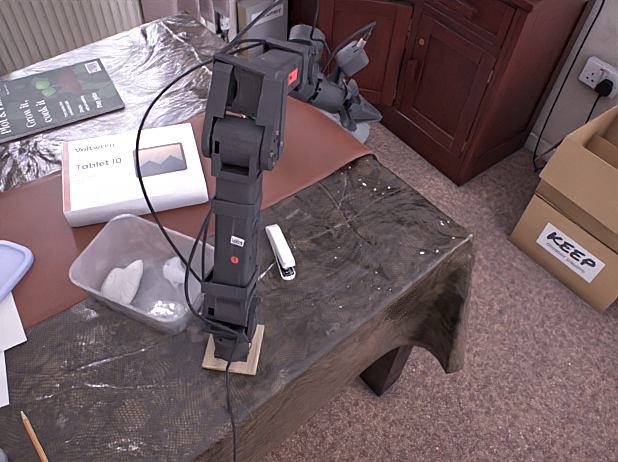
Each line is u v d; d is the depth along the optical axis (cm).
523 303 181.3
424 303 113.8
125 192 100.0
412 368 164.6
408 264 98.9
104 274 94.6
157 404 80.7
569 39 185.6
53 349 85.5
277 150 66.4
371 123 236.2
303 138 118.3
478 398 159.6
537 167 223.5
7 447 75.9
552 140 220.0
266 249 99.8
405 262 99.2
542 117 218.8
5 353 84.7
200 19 208.5
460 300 108.7
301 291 94.4
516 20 158.6
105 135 117.1
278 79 60.6
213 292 74.2
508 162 224.5
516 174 220.3
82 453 75.9
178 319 86.5
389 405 157.0
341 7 194.4
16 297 90.9
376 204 108.1
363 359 109.6
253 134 61.8
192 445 76.9
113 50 136.8
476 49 175.5
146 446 76.8
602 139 171.6
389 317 98.3
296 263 98.1
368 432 151.9
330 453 147.8
